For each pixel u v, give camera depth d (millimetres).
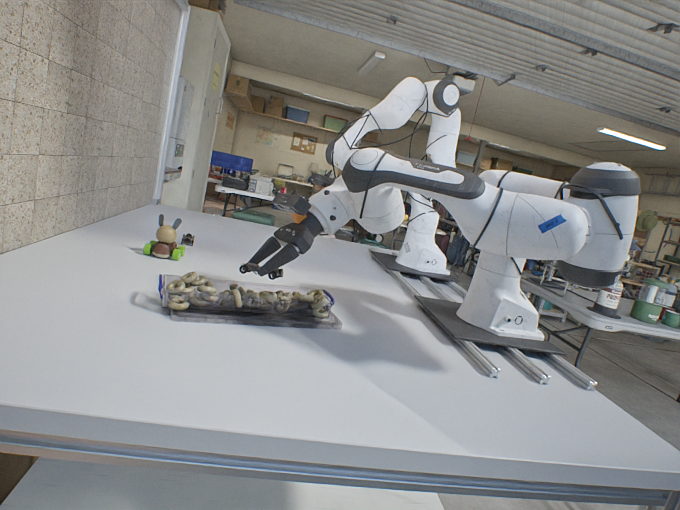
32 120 869
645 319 2200
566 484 582
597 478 575
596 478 575
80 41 995
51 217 1026
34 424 442
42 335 582
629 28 2203
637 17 2071
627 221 652
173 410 489
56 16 876
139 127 1524
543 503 1702
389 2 2608
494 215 665
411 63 5325
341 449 503
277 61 6854
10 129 803
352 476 528
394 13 2763
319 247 1735
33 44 820
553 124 6819
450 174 692
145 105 1541
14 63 775
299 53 6058
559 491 587
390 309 1091
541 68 3120
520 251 666
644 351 4502
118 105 1298
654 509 637
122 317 696
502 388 758
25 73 814
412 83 1413
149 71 1509
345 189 847
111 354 577
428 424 584
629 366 3841
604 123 5998
